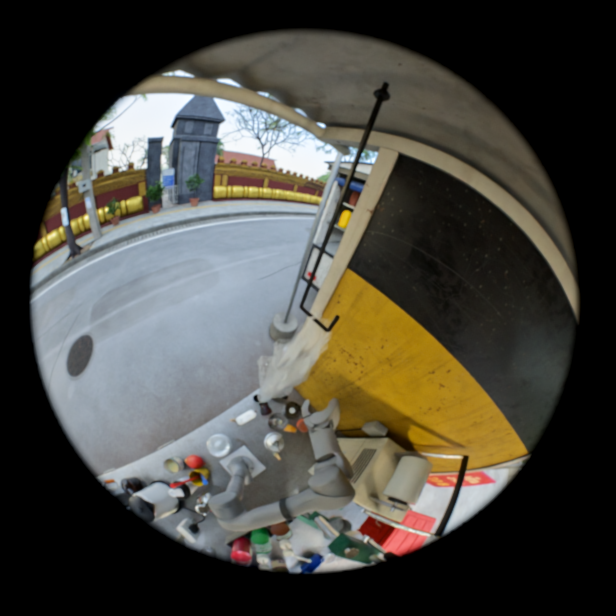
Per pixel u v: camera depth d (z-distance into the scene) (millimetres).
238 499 114
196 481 228
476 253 126
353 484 220
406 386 283
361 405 422
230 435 483
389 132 131
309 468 447
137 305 1449
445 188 123
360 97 67
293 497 116
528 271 63
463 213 120
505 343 109
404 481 151
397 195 178
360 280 287
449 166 98
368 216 220
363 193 206
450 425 203
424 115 56
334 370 449
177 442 352
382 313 278
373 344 317
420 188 149
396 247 216
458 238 140
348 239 262
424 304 213
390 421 352
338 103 97
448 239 152
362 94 61
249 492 295
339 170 1295
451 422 201
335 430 622
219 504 85
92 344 720
